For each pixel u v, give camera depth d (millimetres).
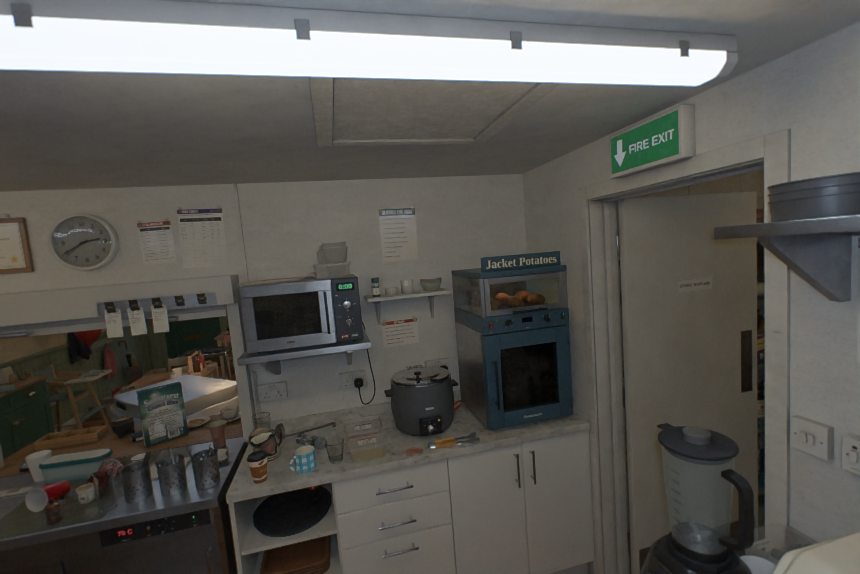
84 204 1971
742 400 2158
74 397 4412
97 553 1602
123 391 3557
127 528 1595
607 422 2017
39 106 1013
